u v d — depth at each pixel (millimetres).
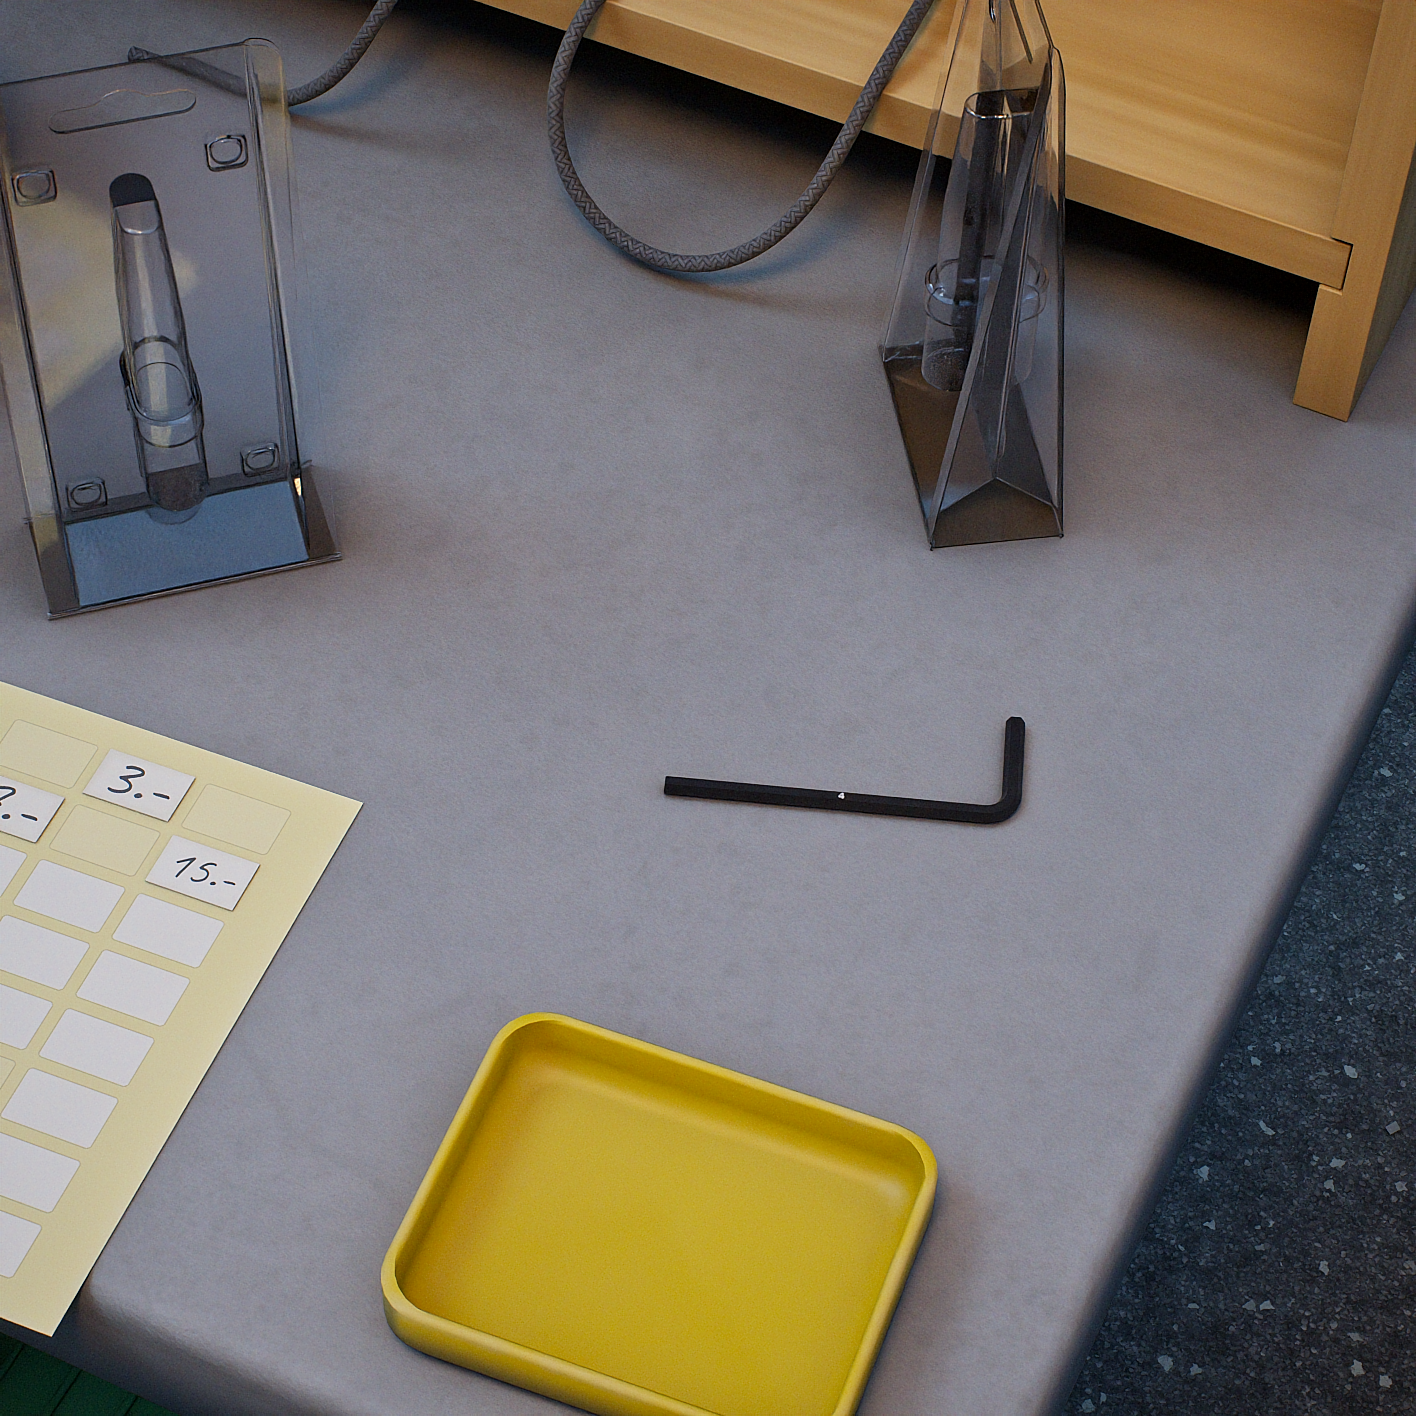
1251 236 849
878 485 859
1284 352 894
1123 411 878
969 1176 732
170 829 784
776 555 844
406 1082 743
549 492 855
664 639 825
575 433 868
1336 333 858
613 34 896
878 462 865
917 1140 716
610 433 868
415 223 916
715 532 848
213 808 788
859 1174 727
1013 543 848
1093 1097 745
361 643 822
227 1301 708
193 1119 736
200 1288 710
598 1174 726
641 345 889
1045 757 805
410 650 821
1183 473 865
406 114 944
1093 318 900
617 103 949
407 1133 735
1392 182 816
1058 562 845
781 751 804
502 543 844
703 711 811
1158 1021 759
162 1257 714
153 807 787
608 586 836
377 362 882
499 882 778
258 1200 723
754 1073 747
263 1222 720
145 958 761
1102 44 883
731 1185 725
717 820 791
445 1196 716
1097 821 794
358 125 940
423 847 784
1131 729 811
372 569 837
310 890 774
